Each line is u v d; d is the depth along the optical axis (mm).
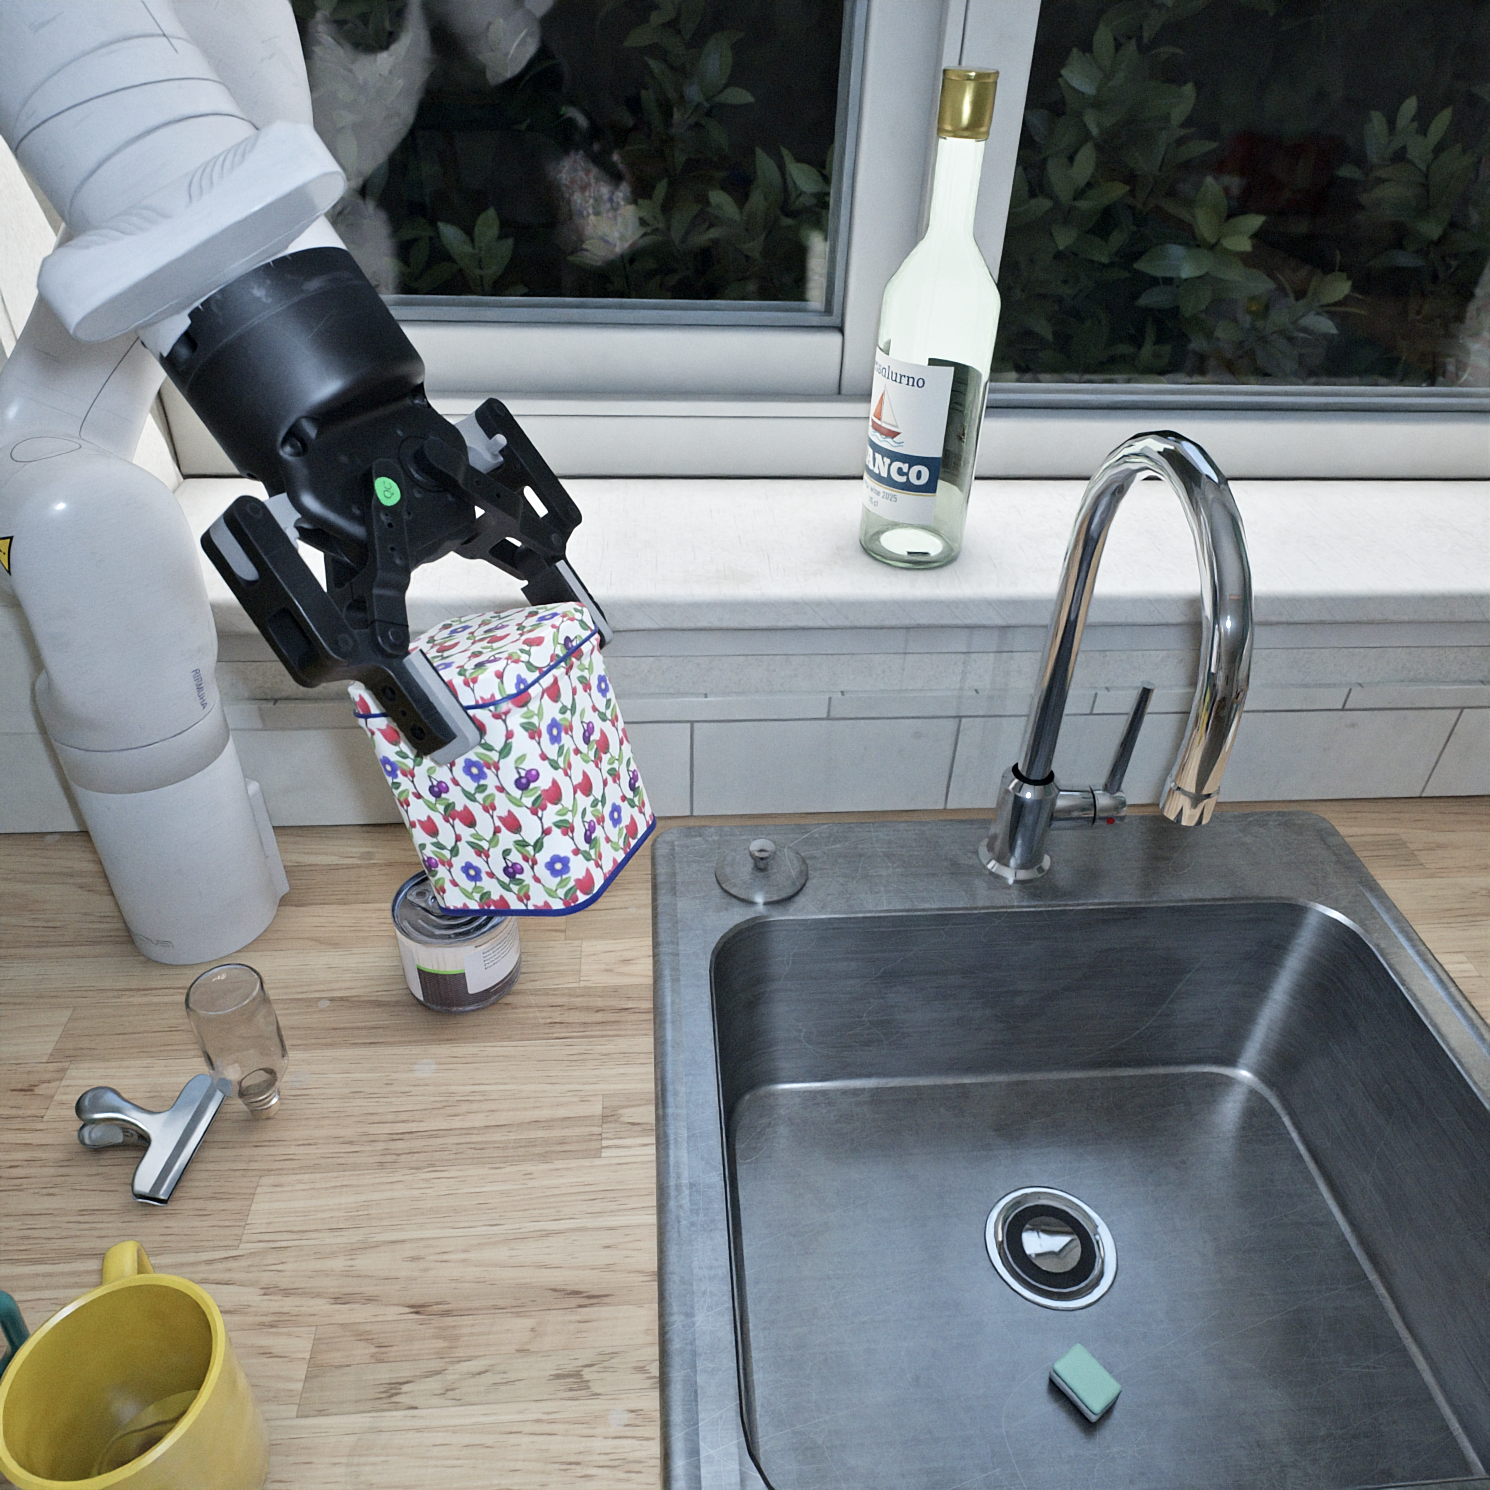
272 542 346
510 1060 676
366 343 368
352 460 381
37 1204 589
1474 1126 685
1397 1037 753
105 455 573
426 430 411
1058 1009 856
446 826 416
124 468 568
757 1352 708
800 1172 812
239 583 353
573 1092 659
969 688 831
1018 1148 835
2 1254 567
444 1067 670
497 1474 495
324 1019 695
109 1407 488
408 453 400
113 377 602
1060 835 863
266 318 354
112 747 625
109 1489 404
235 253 334
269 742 794
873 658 808
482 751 392
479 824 409
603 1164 621
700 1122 643
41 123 343
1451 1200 701
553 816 402
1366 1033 784
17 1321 478
